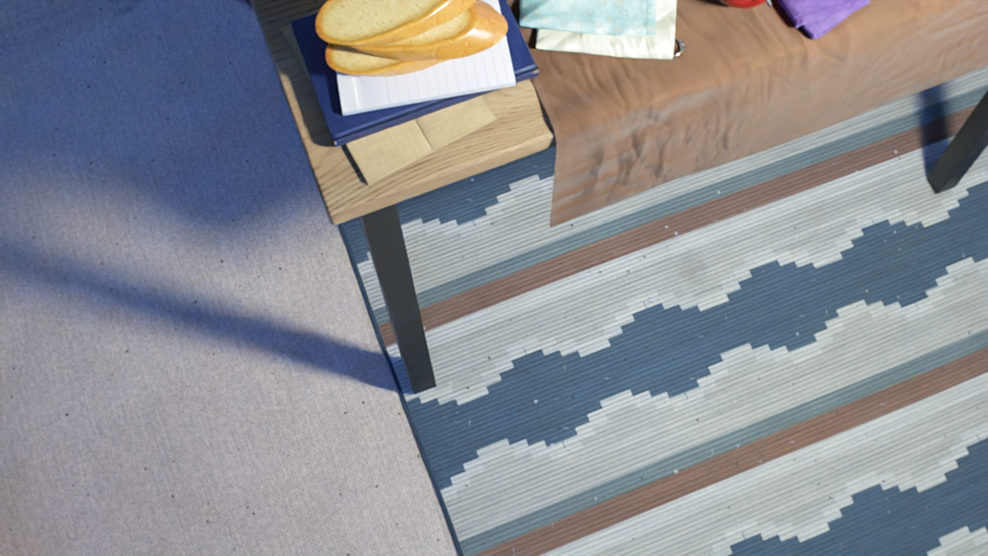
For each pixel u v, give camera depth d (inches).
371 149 42.20
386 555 66.88
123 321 71.71
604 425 68.90
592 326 70.85
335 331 71.26
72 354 71.08
